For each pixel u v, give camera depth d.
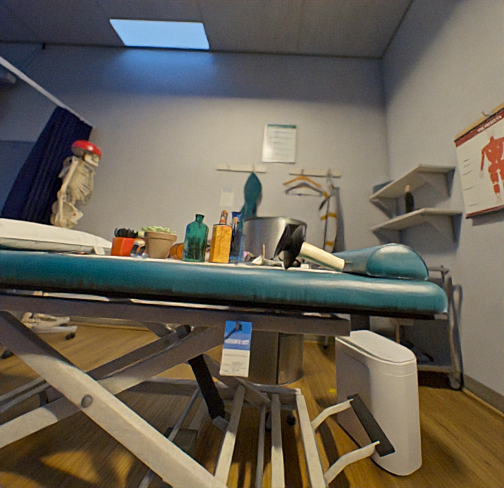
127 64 2.515
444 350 1.350
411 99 1.870
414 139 1.792
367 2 1.985
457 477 0.673
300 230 0.475
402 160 1.945
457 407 1.034
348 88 2.404
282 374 1.128
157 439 0.463
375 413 0.722
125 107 2.371
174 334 0.842
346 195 2.100
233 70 2.479
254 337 1.166
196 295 0.402
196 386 0.879
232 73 2.469
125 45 2.550
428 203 1.578
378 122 2.294
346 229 2.019
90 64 2.520
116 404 0.482
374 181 2.133
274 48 2.468
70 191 1.652
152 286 0.402
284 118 2.317
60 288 0.425
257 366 1.124
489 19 1.196
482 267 1.143
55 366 0.492
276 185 2.132
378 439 0.563
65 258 0.433
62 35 2.486
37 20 2.341
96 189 2.140
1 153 2.232
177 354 0.530
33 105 2.389
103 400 0.476
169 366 0.523
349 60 2.498
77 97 2.409
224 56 2.530
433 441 0.812
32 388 0.813
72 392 0.479
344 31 2.241
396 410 0.695
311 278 0.412
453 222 1.344
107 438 0.727
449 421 0.930
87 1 2.131
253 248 1.310
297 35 2.312
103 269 0.412
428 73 1.672
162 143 2.258
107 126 2.314
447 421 0.930
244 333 0.417
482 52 1.225
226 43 2.449
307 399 1.016
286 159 2.192
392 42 2.271
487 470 0.705
